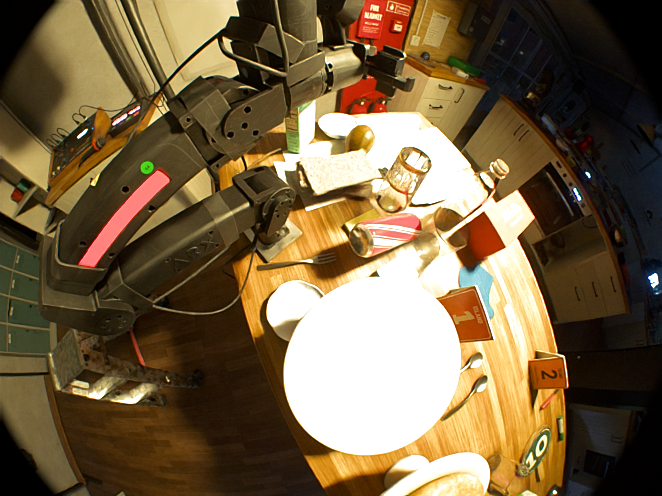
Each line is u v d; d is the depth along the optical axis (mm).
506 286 346
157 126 96
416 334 208
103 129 523
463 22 651
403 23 709
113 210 88
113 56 360
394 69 141
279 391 264
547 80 650
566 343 1039
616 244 451
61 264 63
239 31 75
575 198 766
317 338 204
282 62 106
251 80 120
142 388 654
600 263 607
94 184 82
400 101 1308
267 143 461
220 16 512
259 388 980
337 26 108
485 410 241
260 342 293
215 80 105
